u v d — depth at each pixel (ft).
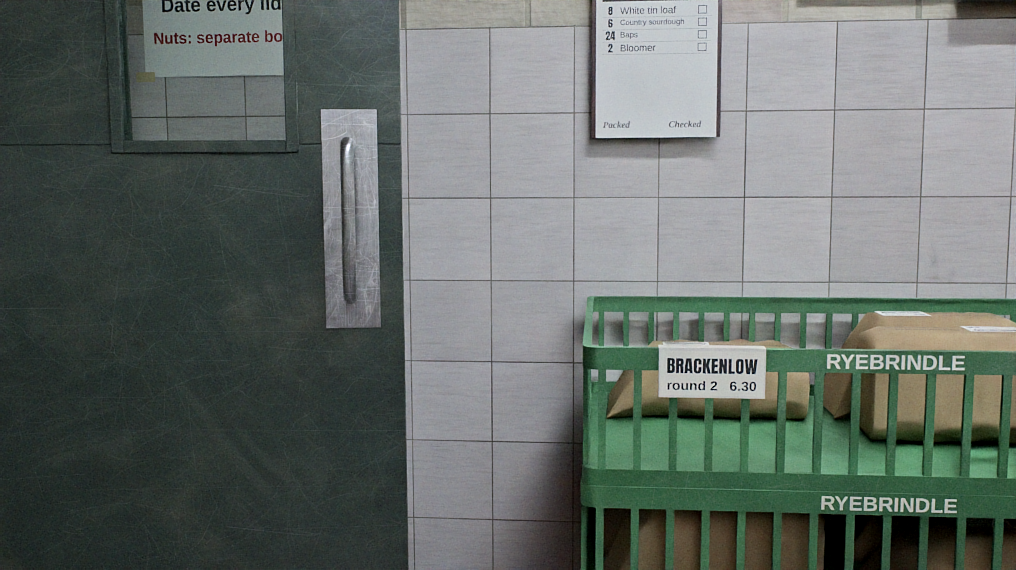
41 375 4.652
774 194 5.684
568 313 5.874
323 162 4.645
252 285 4.687
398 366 4.787
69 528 4.743
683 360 3.952
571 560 6.042
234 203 4.637
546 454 5.982
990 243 5.601
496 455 6.013
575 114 5.740
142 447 4.729
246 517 4.808
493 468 6.024
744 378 3.937
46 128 4.531
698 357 3.945
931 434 3.909
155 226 4.619
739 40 5.607
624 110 5.631
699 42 5.562
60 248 4.595
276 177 4.640
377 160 4.670
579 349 5.892
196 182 4.613
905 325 5.052
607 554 4.747
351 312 4.734
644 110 5.620
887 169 5.609
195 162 4.602
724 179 5.701
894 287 5.678
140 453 4.731
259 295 4.695
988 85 5.508
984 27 5.476
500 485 6.031
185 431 4.737
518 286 5.884
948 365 3.870
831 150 5.627
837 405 5.114
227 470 4.775
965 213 5.596
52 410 4.674
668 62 5.587
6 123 4.514
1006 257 5.601
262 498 4.804
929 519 4.293
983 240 5.603
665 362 3.959
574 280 5.848
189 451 4.749
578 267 5.837
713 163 5.697
